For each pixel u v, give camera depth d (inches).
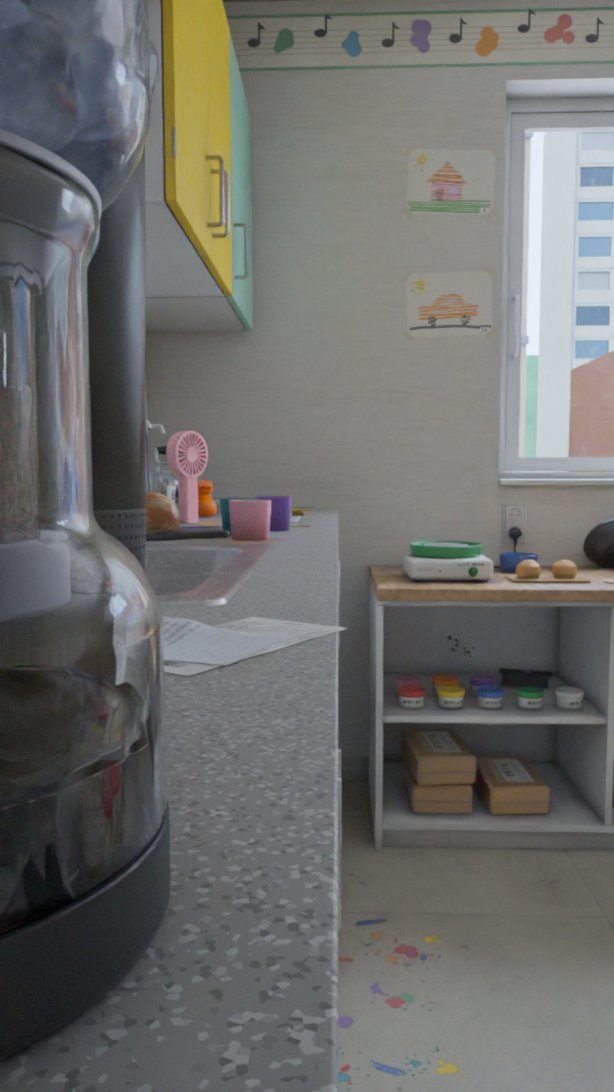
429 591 80.21
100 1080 5.48
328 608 24.85
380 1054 54.89
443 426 99.68
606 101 100.09
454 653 101.42
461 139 96.61
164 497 51.68
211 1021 6.07
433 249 97.85
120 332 9.99
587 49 95.17
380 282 98.42
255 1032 5.95
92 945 6.06
